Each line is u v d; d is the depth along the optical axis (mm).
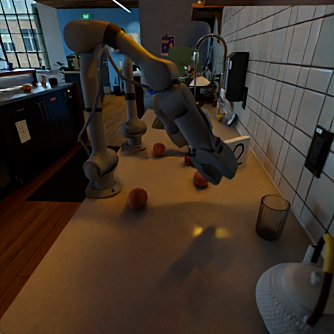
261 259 519
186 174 883
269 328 352
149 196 747
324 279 282
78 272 488
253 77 1115
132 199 653
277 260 516
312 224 578
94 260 517
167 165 955
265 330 386
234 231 600
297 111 670
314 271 363
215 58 2583
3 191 2148
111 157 729
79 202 2200
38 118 2584
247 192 769
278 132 802
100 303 428
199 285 461
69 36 535
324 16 554
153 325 393
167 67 504
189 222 632
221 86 1582
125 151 1092
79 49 546
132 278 475
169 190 780
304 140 627
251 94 1141
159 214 664
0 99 2145
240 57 1209
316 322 293
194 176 790
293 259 519
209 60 3258
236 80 1263
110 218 648
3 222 1941
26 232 1832
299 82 664
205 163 588
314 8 596
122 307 421
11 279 1452
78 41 535
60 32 7258
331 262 289
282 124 771
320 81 560
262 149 964
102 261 514
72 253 535
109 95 7848
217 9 2167
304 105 633
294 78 695
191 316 406
